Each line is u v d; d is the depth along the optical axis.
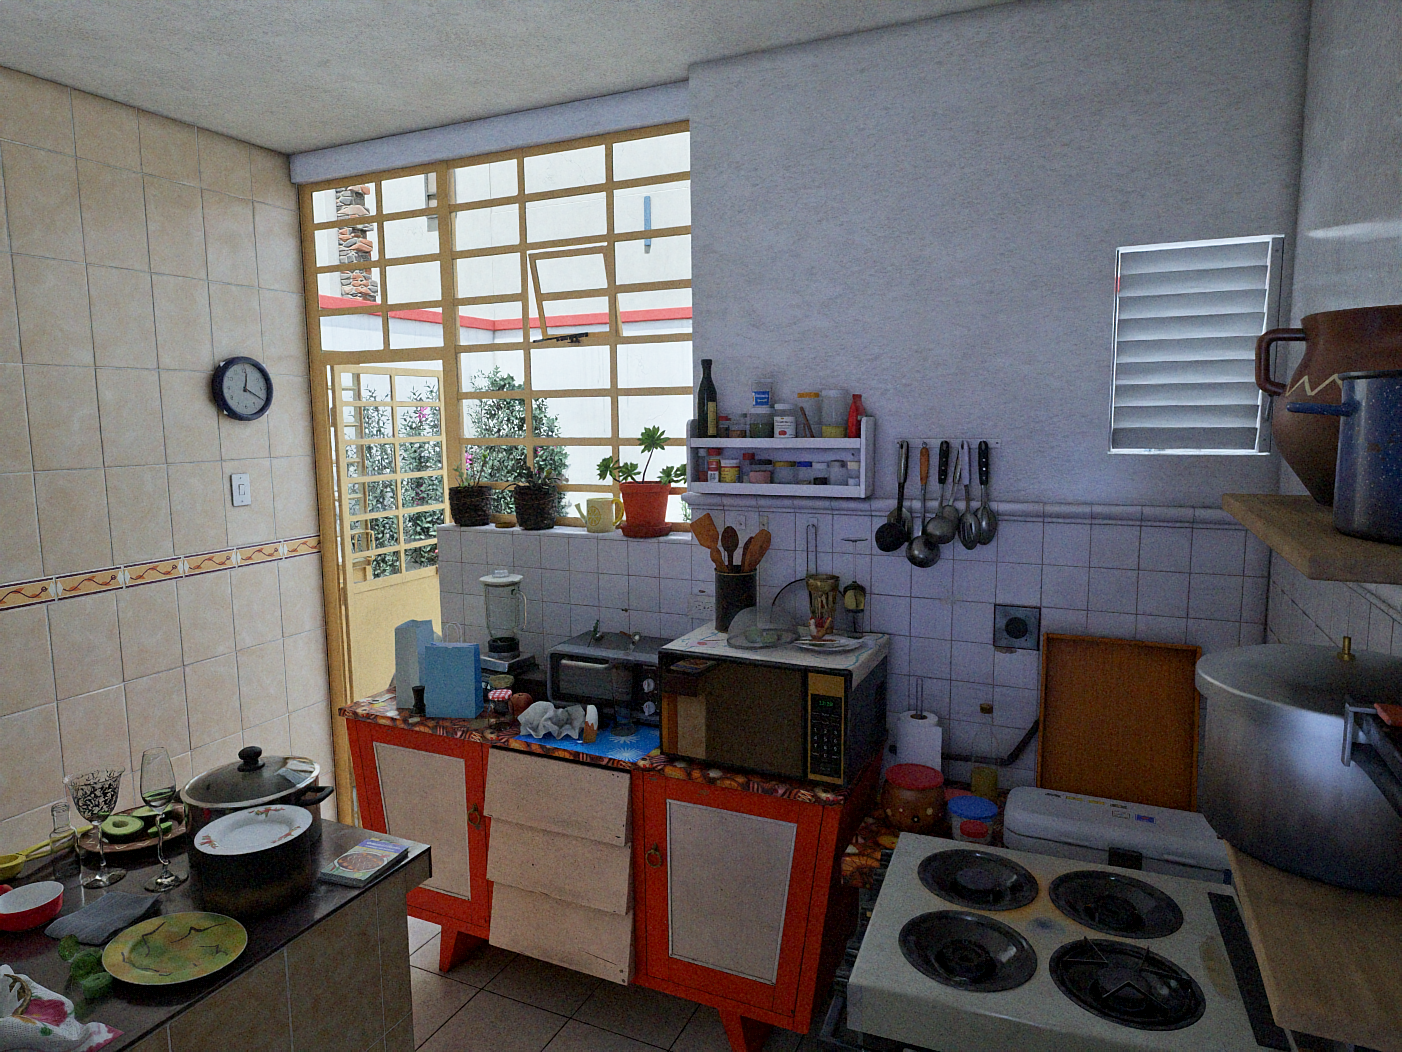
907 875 1.623
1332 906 0.727
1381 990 0.621
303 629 3.410
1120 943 1.404
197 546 2.993
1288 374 1.933
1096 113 2.059
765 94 2.386
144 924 1.451
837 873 2.107
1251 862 0.799
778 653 2.128
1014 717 2.287
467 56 2.388
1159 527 2.094
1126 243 2.063
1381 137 1.335
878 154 2.278
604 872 2.278
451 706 2.547
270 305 3.218
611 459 2.758
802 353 2.424
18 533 2.493
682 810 2.196
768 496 2.487
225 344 3.059
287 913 1.512
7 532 2.468
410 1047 1.717
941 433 2.291
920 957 1.393
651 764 2.195
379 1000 1.636
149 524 2.838
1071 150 2.090
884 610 2.401
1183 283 2.046
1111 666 2.151
